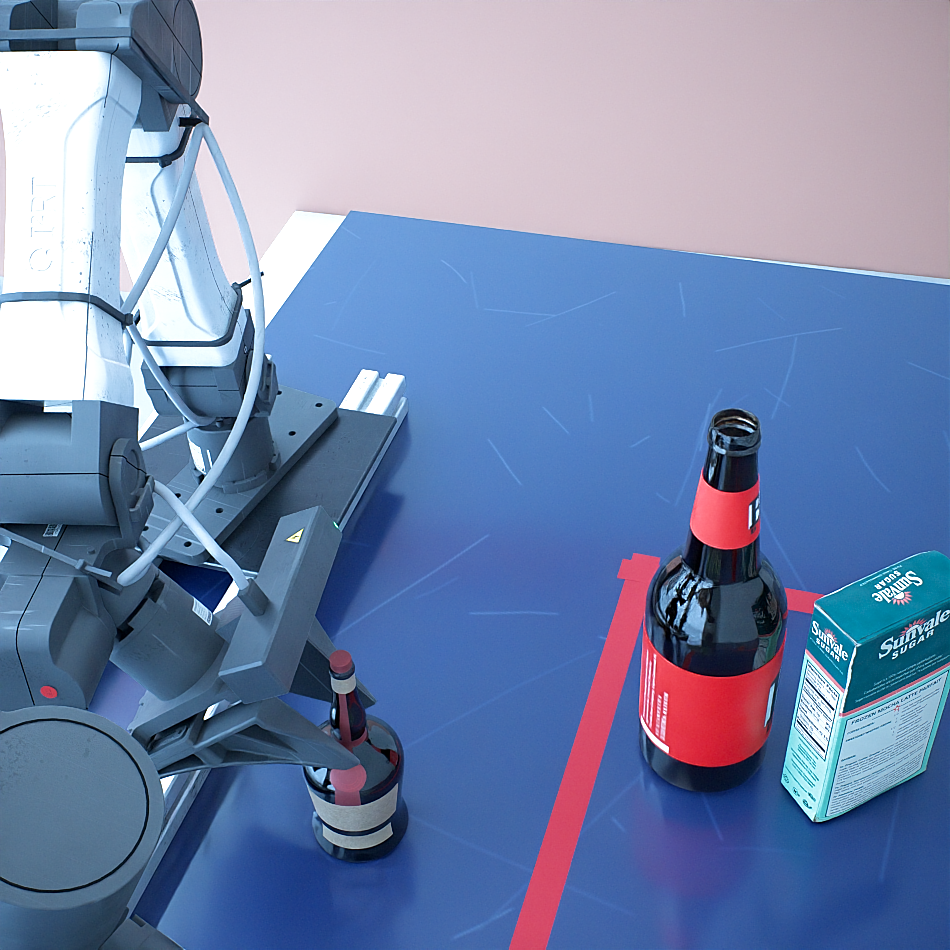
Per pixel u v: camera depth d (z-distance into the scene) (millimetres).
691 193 2727
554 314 1289
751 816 863
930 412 1155
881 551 1034
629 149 2700
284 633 709
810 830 853
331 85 2786
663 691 826
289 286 2781
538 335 1265
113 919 361
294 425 1092
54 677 673
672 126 2642
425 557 1052
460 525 1077
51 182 687
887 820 856
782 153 2618
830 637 759
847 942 795
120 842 346
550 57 2616
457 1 2591
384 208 2951
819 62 2481
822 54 2470
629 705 934
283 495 1044
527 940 806
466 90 2711
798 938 799
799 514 1068
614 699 938
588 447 1141
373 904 829
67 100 687
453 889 834
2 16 688
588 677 954
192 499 734
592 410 1178
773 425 1151
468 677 960
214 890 841
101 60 687
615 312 1287
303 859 855
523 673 960
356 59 2731
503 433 1160
